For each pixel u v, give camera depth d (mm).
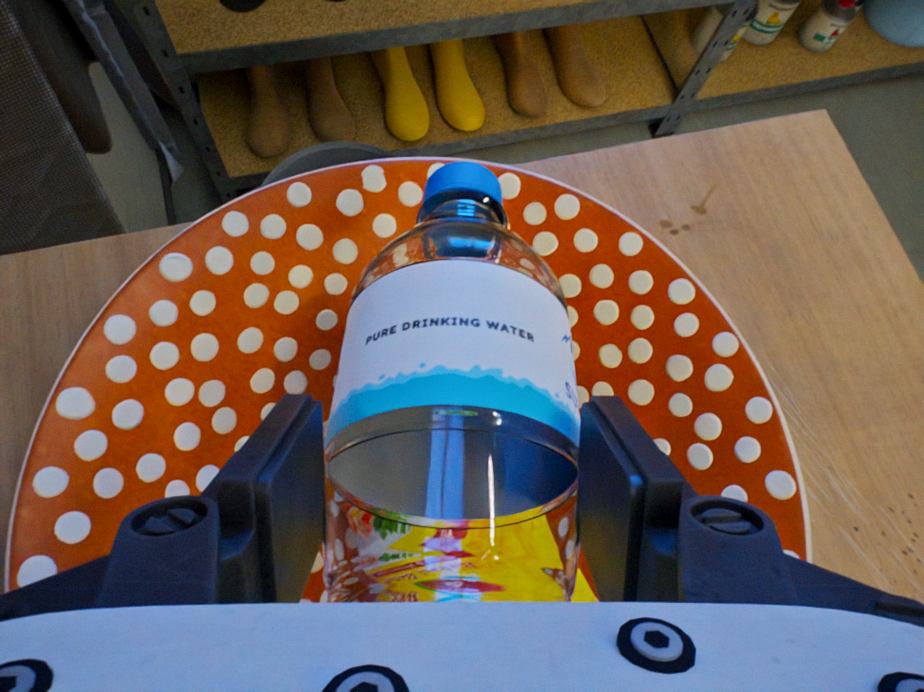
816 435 344
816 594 78
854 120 1639
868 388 357
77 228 503
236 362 259
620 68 1450
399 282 145
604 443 108
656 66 1465
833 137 420
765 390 246
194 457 247
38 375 307
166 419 239
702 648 50
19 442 295
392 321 138
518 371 129
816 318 369
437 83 1341
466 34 1059
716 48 1283
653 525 92
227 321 253
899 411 355
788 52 1530
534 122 1368
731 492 244
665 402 266
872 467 341
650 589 89
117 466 223
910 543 329
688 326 259
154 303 235
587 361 284
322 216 260
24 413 300
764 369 354
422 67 1384
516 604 56
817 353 361
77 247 332
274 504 93
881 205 1552
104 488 218
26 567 196
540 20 1077
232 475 89
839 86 1675
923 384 362
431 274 143
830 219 396
